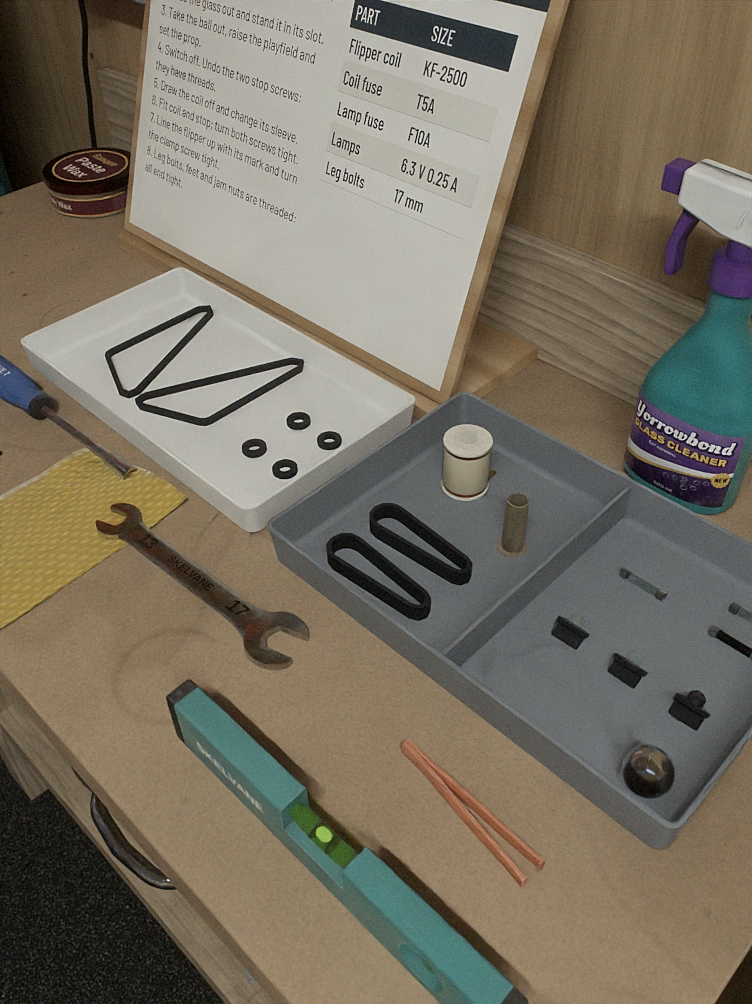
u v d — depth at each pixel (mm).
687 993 404
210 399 726
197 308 819
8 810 1395
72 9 1036
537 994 405
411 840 458
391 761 491
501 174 619
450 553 588
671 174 524
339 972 413
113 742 502
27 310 838
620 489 611
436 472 657
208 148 810
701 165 515
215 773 482
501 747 496
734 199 500
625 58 595
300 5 704
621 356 700
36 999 1197
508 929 425
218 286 841
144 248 898
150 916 1273
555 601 566
